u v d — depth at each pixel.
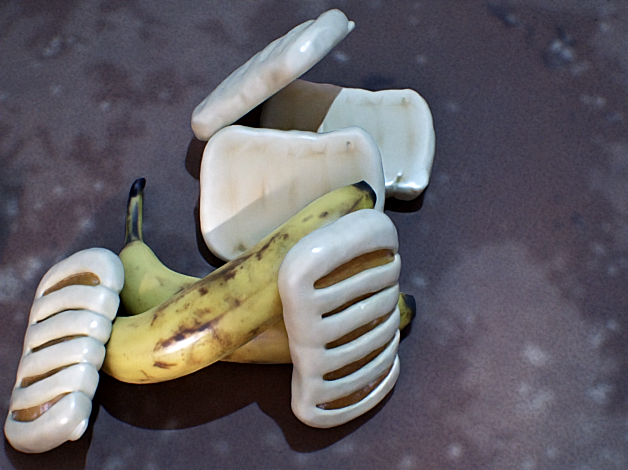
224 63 0.934
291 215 0.842
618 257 0.861
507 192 0.885
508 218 0.875
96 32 0.947
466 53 0.940
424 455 0.795
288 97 0.890
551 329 0.836
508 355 0.827
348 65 0.934
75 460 0.790
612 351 0.828
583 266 0.858
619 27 0.954
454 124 0.910
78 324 0.770
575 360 0.825
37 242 0.863
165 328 0.760
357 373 0.777
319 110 0.885
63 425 0.747
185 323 0.757
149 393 0.812
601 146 0.903
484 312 0.841
